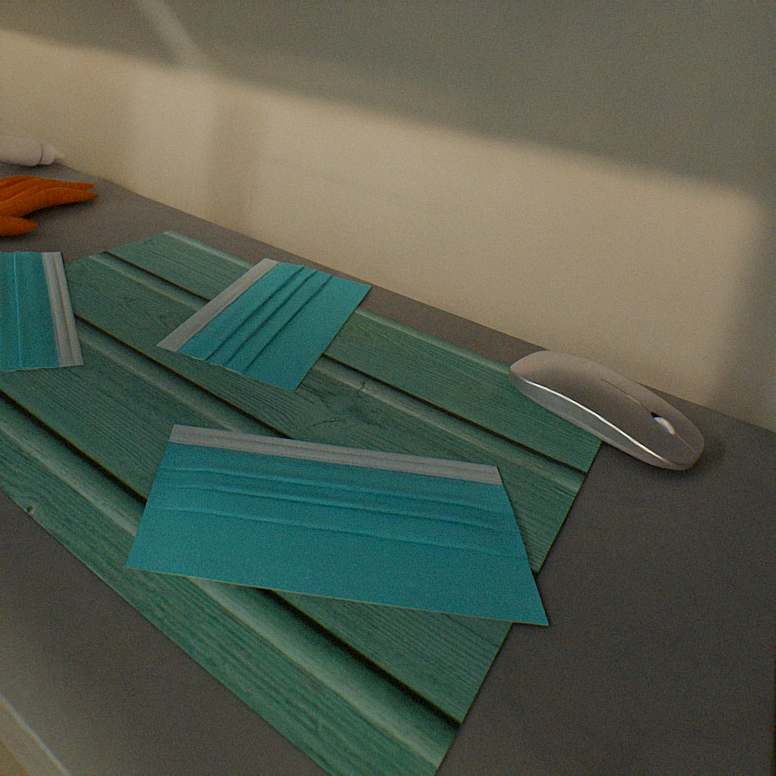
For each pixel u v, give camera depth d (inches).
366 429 15.47
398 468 14.21
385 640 10.34
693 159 20.39
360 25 26.82
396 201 26.53
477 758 8.76
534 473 14.45
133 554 11.47
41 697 9.02
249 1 29.97
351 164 27.59
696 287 20.60
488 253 24.49
